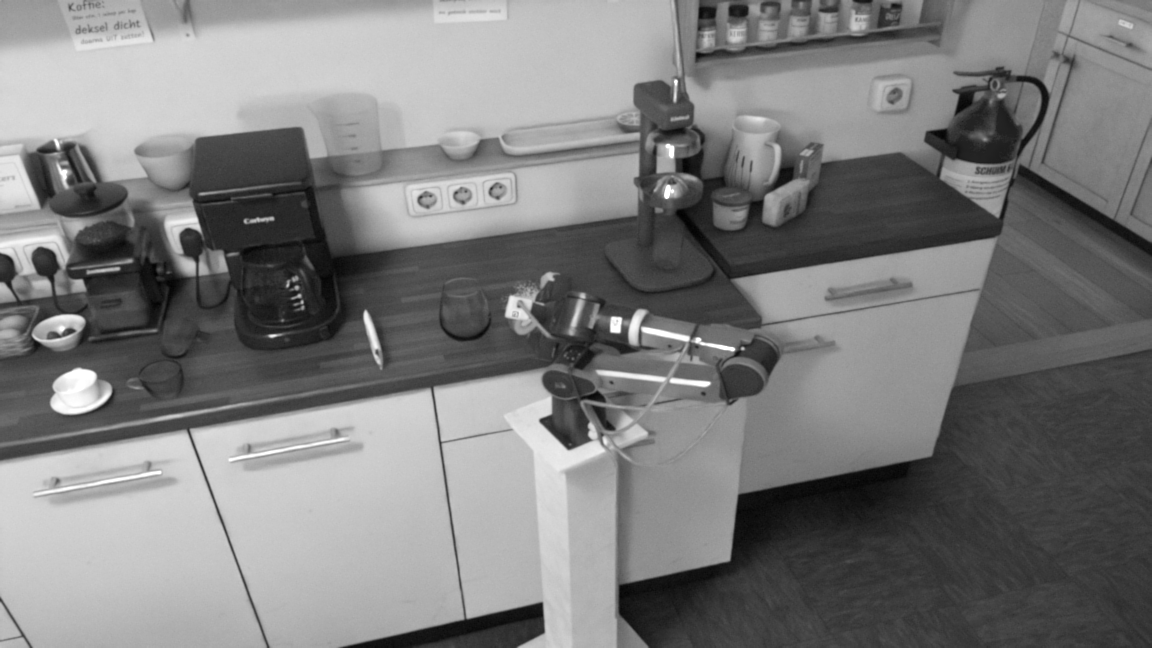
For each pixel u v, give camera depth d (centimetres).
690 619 219.6
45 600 170.0
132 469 157.6
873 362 216.6
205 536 170.5
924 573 229.4
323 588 186.5
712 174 221.4
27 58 170.0
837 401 221.5
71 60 172.1
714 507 202.5
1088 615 217.8
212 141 163.3
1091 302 327.5
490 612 204.3
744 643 213.8
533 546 195.1
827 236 196.1
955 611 219.8
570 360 141.6
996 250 359.1
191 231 177.3
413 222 193.3
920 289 206.4
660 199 168.7
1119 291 332.9
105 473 156.7
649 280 179.5
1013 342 308.8
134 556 169.1
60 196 162.6
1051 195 396.3
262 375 160.1
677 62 168.6
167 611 179.4
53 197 162.5
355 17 180.1
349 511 175.9
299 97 186.4
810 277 196.3
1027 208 387.0
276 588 183.1
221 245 152.5
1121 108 344.1
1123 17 335.6
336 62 184.2
